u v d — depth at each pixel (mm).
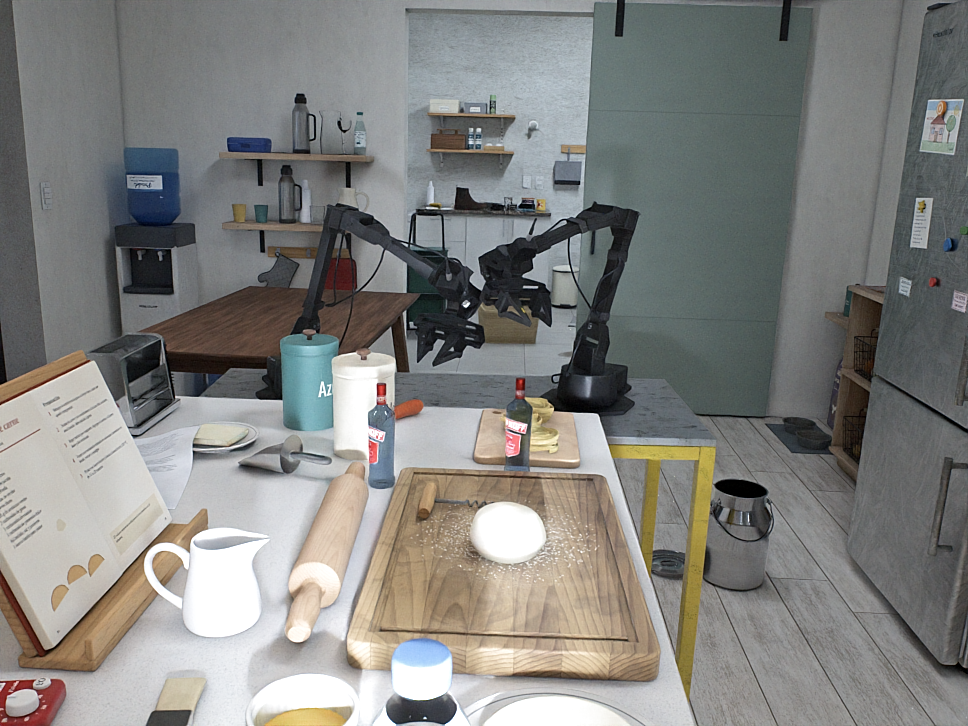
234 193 4531
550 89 7691
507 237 7445
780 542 3127
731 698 2205
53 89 3777
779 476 3788
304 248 4573
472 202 7476
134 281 4414
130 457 1011
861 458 2863
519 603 861
